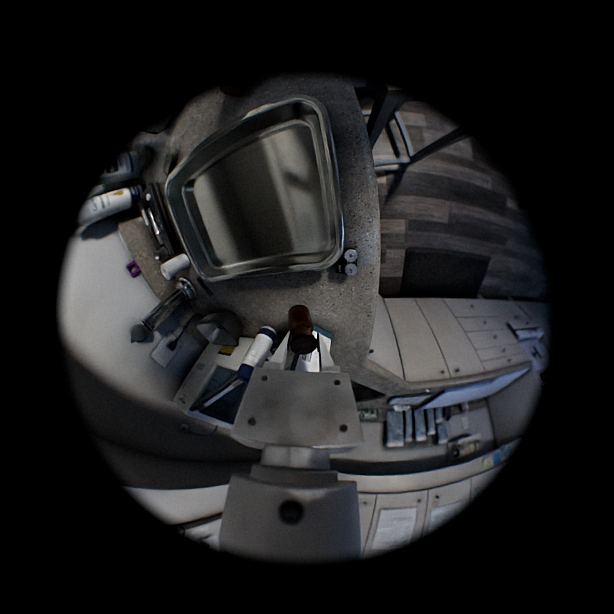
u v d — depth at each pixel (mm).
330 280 256
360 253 206
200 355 476
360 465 650
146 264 248
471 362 457
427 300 936
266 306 345
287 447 65
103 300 136
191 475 205
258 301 339
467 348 525
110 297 157
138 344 242
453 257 708
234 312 395
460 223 524
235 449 540
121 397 153
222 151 106
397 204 649
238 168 134
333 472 54
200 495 102
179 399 303
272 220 196
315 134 89
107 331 149
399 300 1027
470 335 568
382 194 637
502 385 335
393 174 514
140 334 234
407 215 675
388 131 301
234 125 63
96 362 105
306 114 62
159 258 225
